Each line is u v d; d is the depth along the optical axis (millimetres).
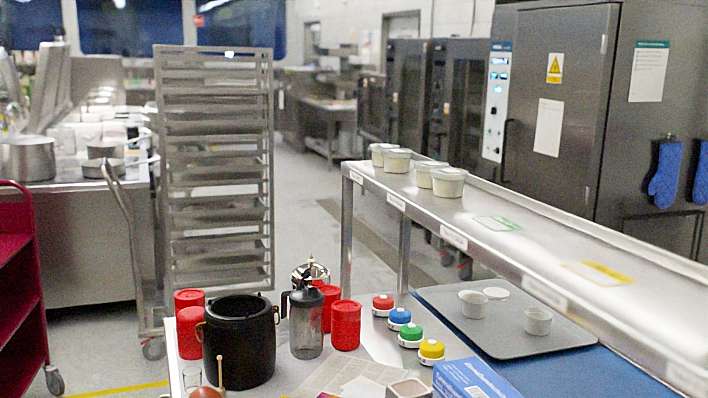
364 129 6695
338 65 10001
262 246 3551
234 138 3200
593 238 1165
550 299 935
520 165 3631
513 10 3613
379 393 1452
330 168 8476
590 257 1057
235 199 3604
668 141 3166
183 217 3227
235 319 1409
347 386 1479
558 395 1542
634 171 3164
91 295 3684
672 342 754
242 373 1433
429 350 1574
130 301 4106
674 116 3165
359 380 1507
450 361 1484
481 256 1121
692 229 3402
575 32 3115
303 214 6322
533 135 3495
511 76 3667
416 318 1865
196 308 1611
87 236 3595
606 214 3170
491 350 1756
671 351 731
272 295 4255
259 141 3585
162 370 3253
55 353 3408
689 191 3326
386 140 5942
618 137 3077
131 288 3754
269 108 3203
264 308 1552
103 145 4218
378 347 1679
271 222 3356
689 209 3358
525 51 3521
